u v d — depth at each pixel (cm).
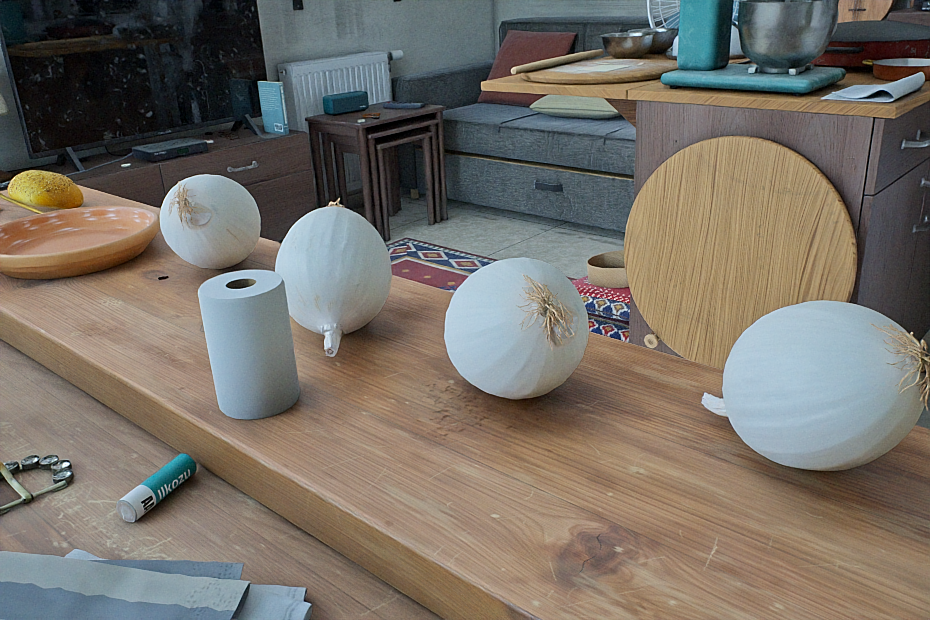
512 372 42.8
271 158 316.0
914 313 210.2
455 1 425.4
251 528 43.3
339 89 366.4
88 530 43.8
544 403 47.1
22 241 78.7
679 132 181.2
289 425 46.1
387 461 42.3
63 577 37.2
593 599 32.4
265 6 343.1
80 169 275.7
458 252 332.3
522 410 46.5
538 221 369.4
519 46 400.0
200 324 60.3
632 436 43.4
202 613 35.6
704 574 33.4
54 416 55.6
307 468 42.0
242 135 325.4
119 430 53.5
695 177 178.6
